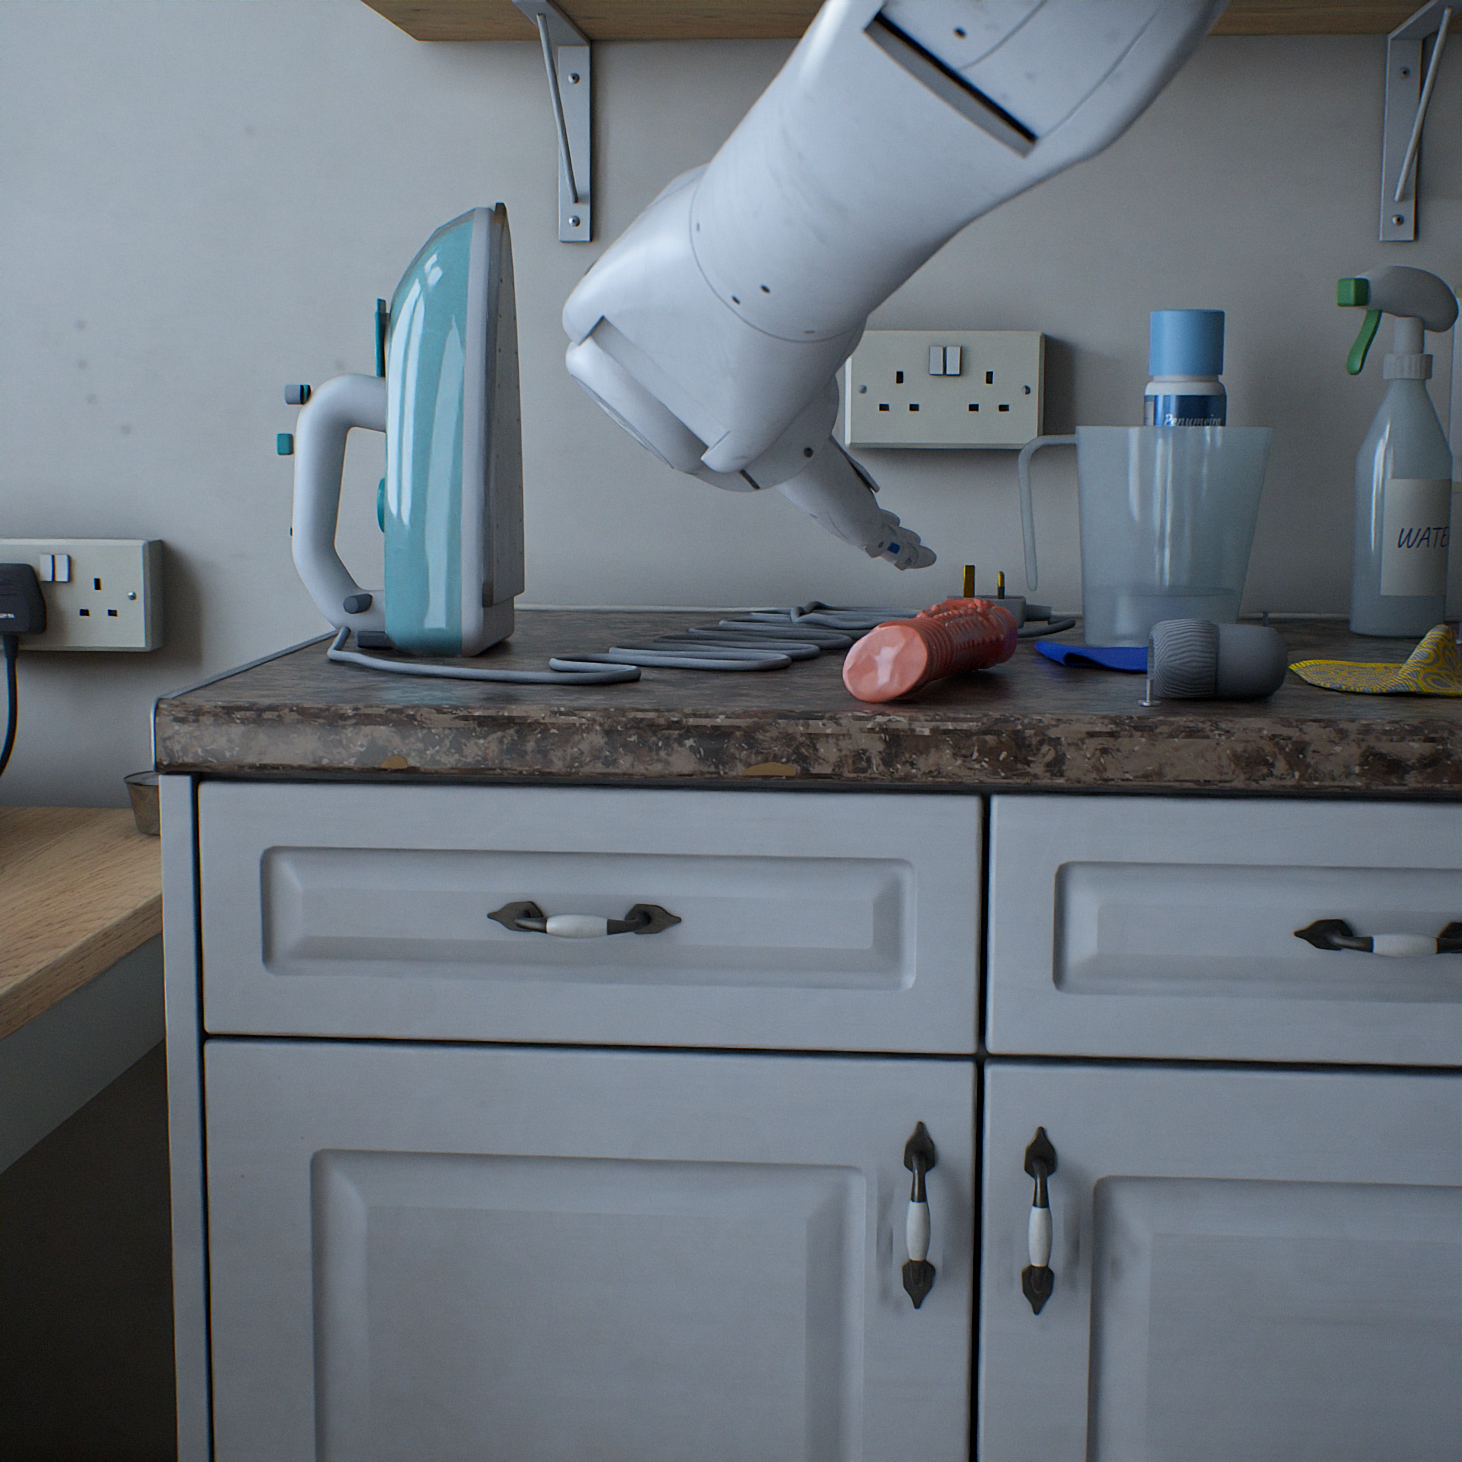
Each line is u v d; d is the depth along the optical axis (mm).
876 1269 1300
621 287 917
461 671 1396
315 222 1843
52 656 1908
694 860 1284
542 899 1288
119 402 1875
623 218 1824
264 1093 1316
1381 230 1773
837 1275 1308
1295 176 1778
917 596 1844
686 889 1282
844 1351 1315
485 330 1511
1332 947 1254
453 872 1294
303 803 1292
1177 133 1781
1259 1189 1283
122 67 1840
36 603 1846
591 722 1269
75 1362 1988
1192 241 1791
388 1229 1321
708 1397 1319
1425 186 1772
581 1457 1330
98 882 1612
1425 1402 1285
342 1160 1324
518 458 1591
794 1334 1310
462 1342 1326
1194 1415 1297
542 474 1855
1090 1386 1301
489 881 1291
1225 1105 1272
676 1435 1323
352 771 1284
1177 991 1270
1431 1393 1284
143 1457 1994
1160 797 1256
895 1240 1297
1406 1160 1268
